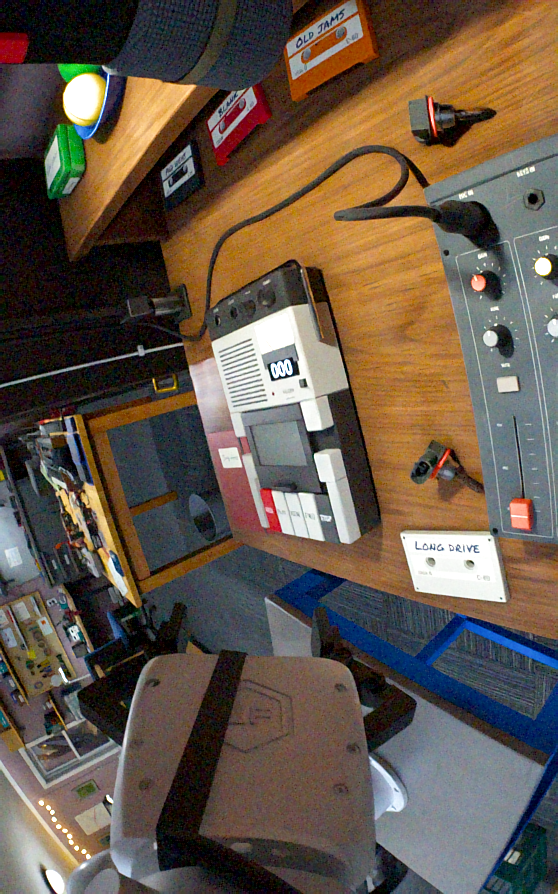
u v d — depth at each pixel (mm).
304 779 130
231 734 150
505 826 349
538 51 204
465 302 262
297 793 124
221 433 624
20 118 513
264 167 426
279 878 81
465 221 219
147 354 709
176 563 1710
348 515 410
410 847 506
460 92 255
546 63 204
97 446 1528
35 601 4549
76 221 497
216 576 2762
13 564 4438
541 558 312
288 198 407
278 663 193
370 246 360
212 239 533
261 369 441
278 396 432
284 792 124
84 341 646
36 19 68
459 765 385
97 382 659
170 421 2622
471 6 221
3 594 4352
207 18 87
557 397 232
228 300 452
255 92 389
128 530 1591
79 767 4669
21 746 4085
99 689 191
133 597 1556
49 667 4580
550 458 245
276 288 390
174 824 101
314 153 372
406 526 418
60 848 4286
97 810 4741
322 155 366
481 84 241
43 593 4633
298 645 573
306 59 332
